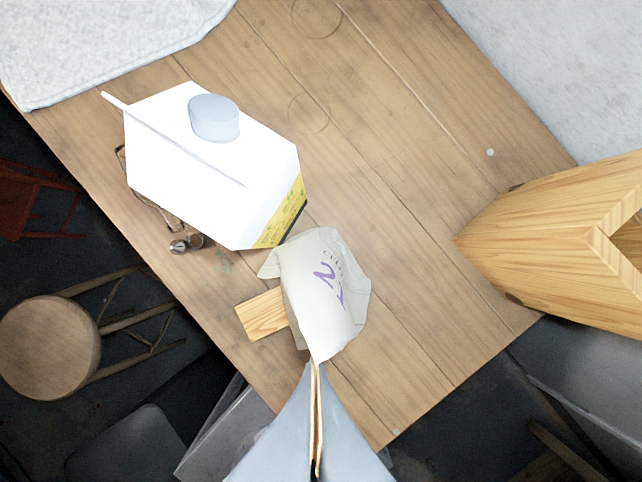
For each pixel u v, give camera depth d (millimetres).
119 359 1306
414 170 378
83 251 1302
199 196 145
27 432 1319
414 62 376
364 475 78
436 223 378
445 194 377
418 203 378
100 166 386
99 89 386
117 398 1308
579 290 233
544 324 799
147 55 377
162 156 138
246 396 538
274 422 98
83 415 1312
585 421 1072
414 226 379
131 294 1301
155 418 732
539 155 374
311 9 377
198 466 542
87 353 675
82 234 1285
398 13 375
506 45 352
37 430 1318
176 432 743
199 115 125
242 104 381
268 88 380
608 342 610
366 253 380
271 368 385
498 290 371
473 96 375
